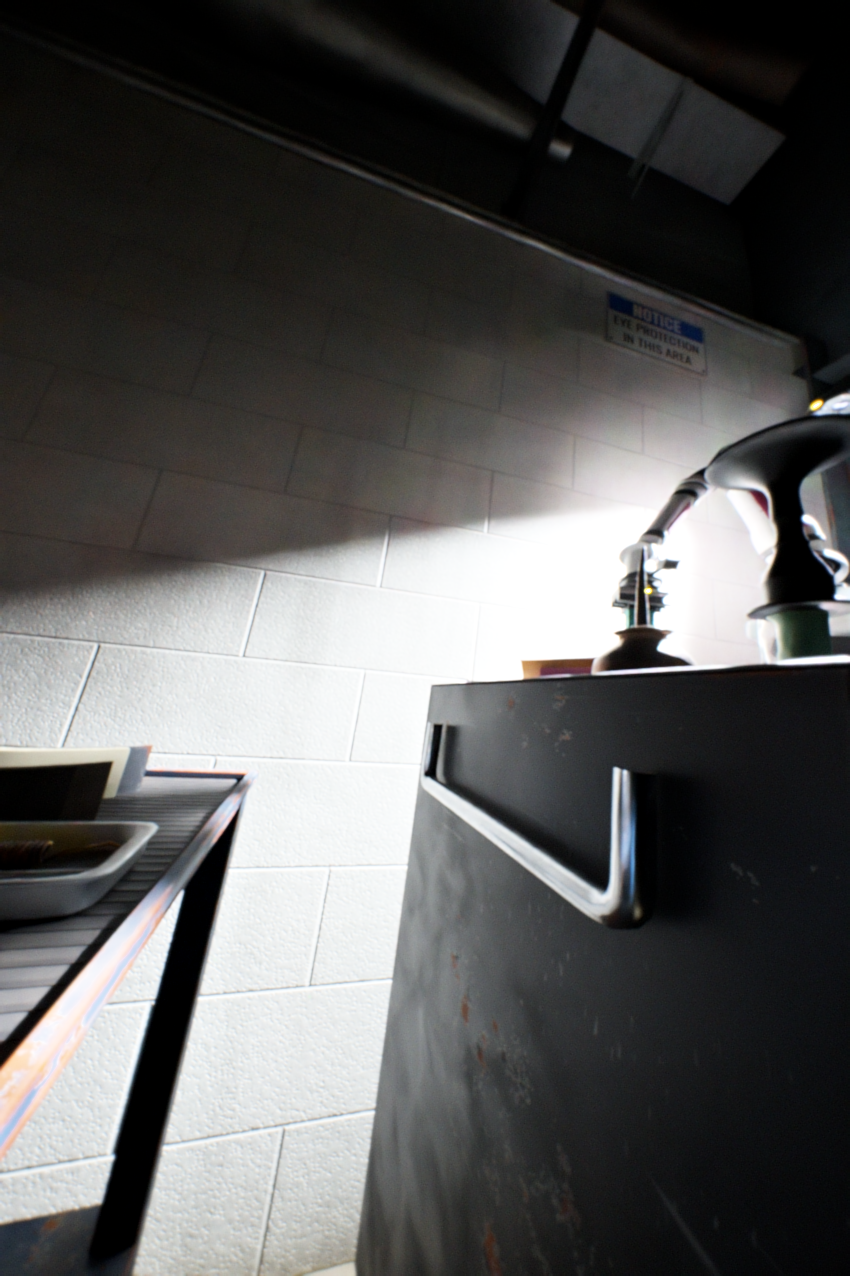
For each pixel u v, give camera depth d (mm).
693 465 1001
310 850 582
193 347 711
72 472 611
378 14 884
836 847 127
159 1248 452
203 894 416
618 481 918
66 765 286
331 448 740
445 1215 279
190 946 403
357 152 1150
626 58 1228
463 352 880
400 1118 375
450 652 711
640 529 903
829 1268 110
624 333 1040
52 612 563
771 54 842
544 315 978
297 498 700
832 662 138
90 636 569
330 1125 518
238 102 1061
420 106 1003
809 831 134
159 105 811
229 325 740
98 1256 339
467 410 846
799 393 1205
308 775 604
